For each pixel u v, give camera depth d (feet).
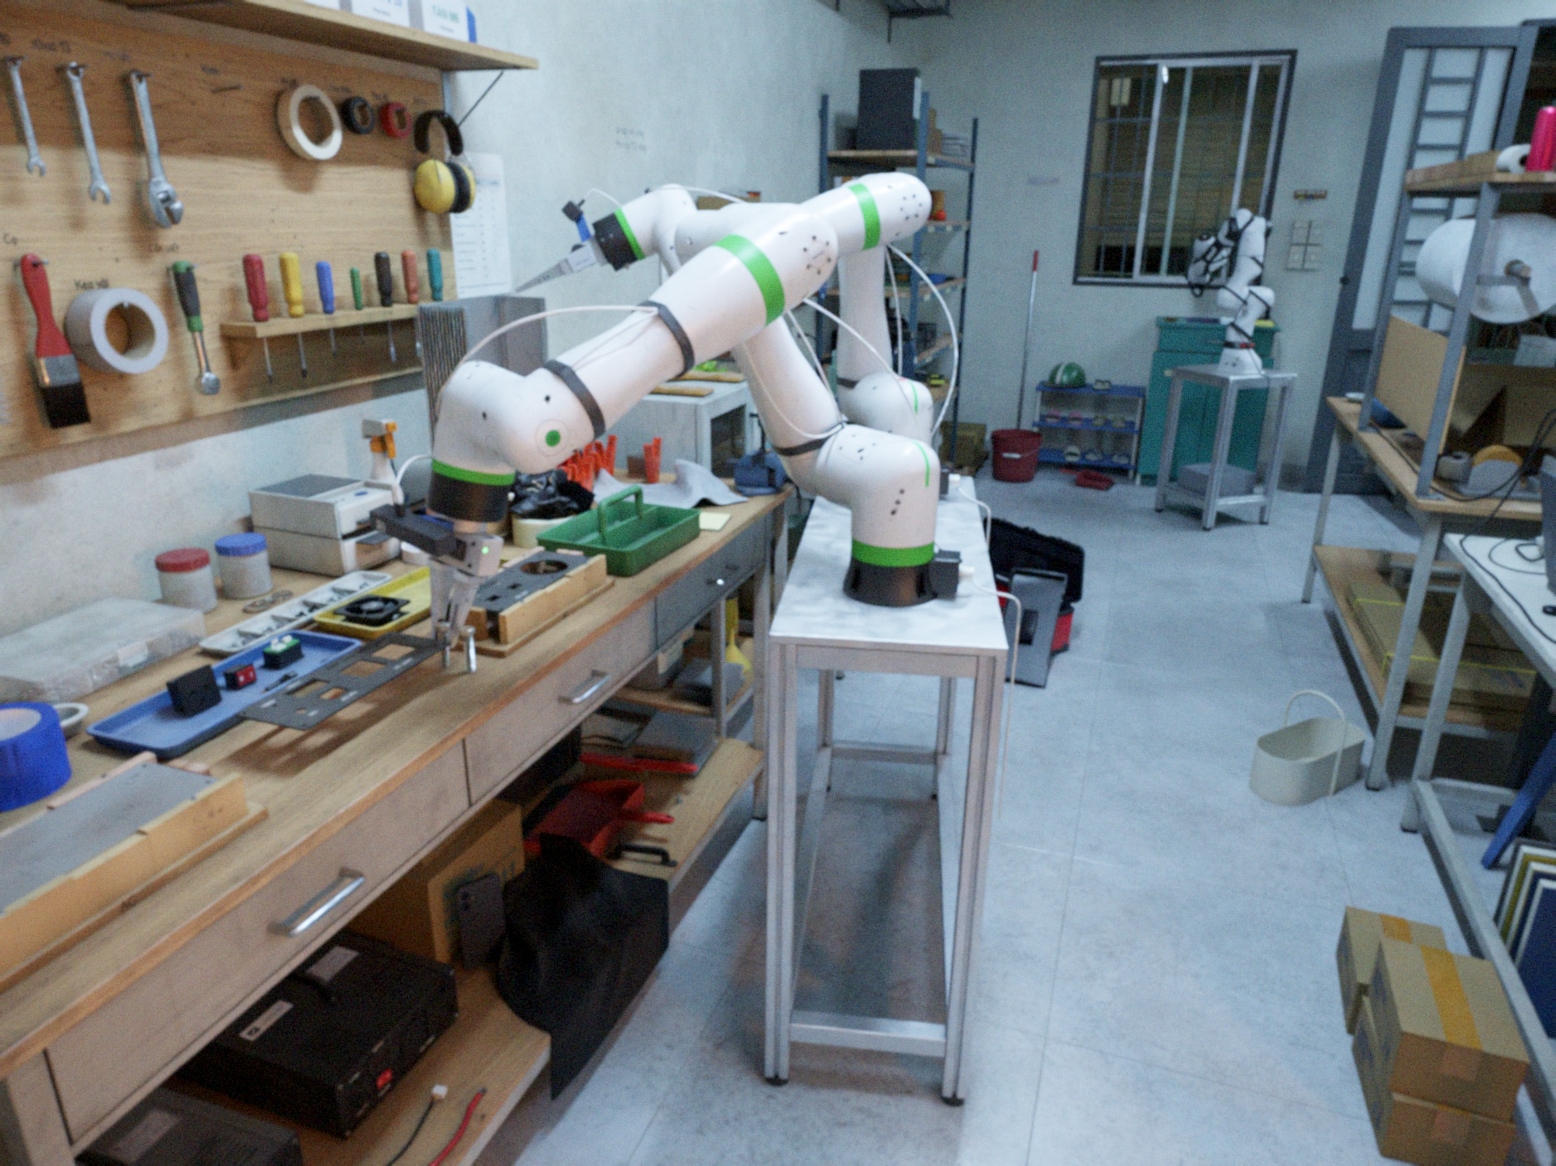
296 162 5.708
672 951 6.926
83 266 4.652
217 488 5.596
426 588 5.476
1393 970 5.682
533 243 8.115
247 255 5.305
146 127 4.731
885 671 4.934
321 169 5.881
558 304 8.561
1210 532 16.250
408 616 4.927
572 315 8.788
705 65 10.622
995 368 20.518
